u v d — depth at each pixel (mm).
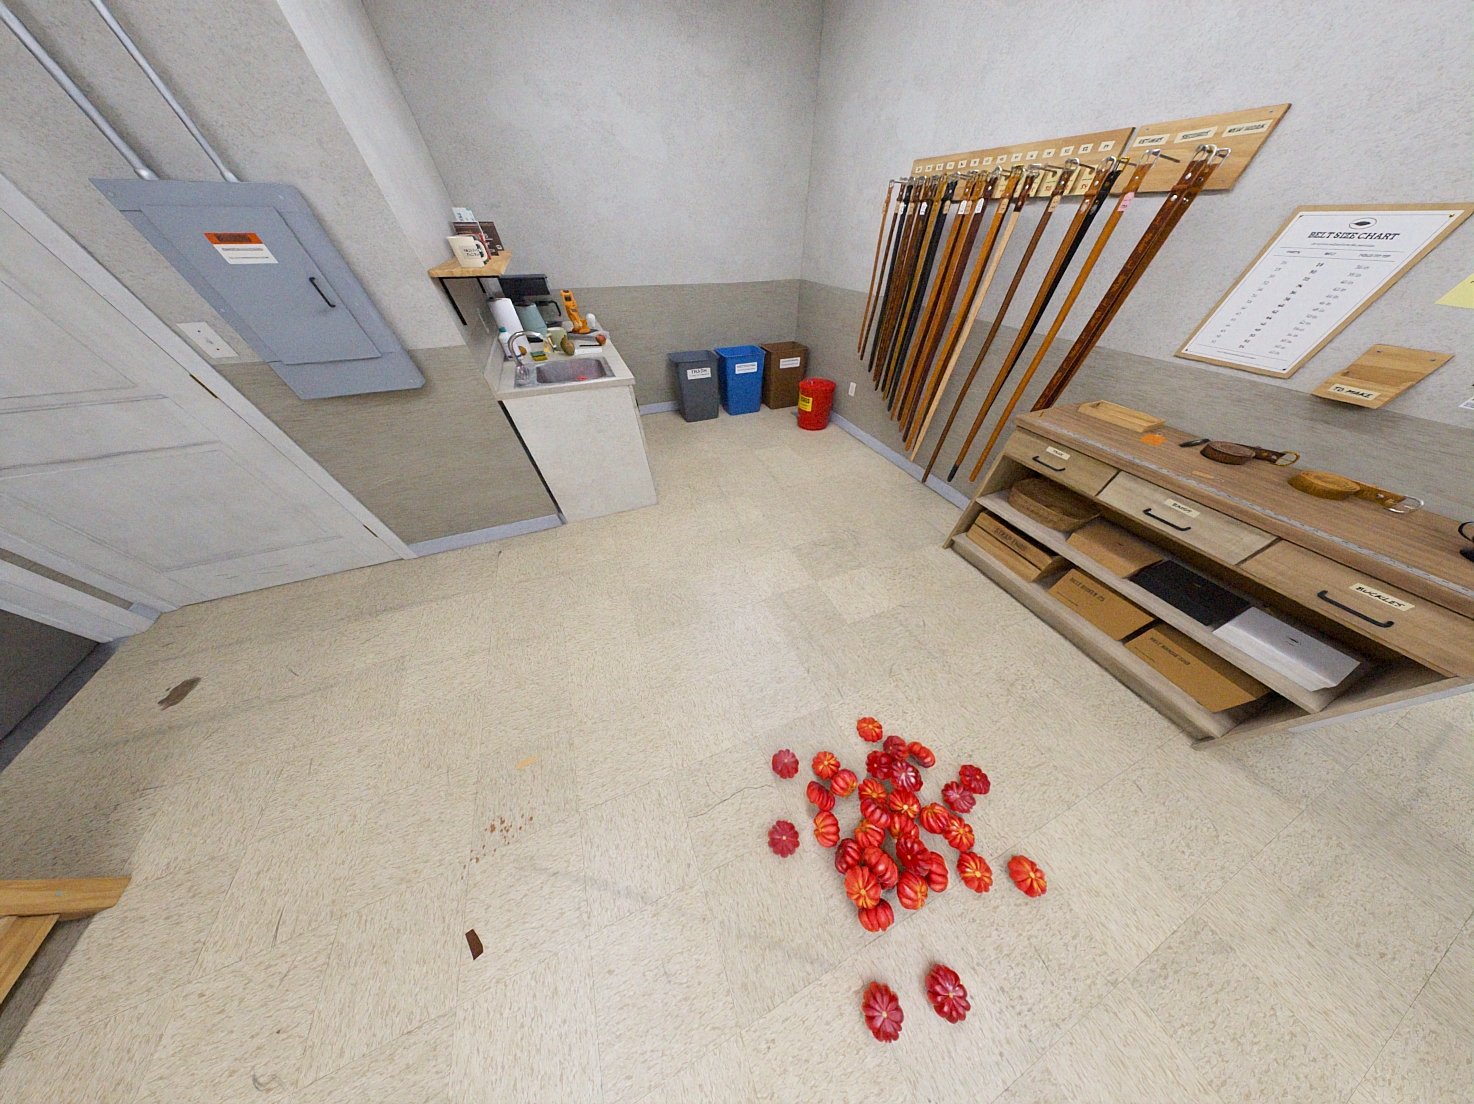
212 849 1089
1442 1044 843
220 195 986
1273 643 1117
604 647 1611
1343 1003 887
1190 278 1251
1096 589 1516
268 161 1027
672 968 922
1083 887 1039
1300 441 1153
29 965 919
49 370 1139
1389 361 982
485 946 948
